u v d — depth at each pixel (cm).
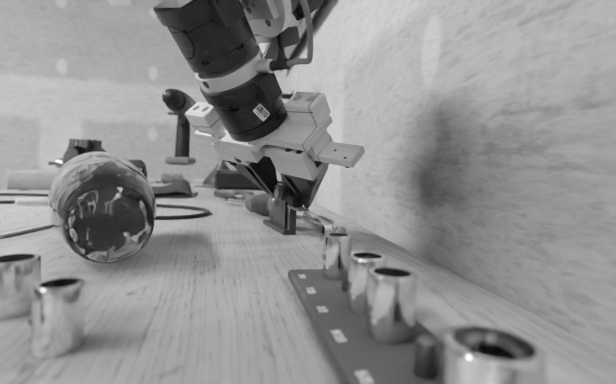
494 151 30.4
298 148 32.7
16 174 85.0
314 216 49.3
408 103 44.9
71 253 31.8
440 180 37.8
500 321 20.6
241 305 21.5
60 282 16.8
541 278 25.7
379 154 53.1
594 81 22.4
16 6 192.3
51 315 15.4
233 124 34.2
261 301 22.1
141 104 204.8
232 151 37.2
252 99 32.8
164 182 115.9
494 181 30.3
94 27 198.7
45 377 14.3
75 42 197.5
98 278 25.6
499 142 29.9
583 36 23.1
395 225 47.6
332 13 79.9
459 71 35.2
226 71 31.9
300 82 114.5
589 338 22.4
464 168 34.1
